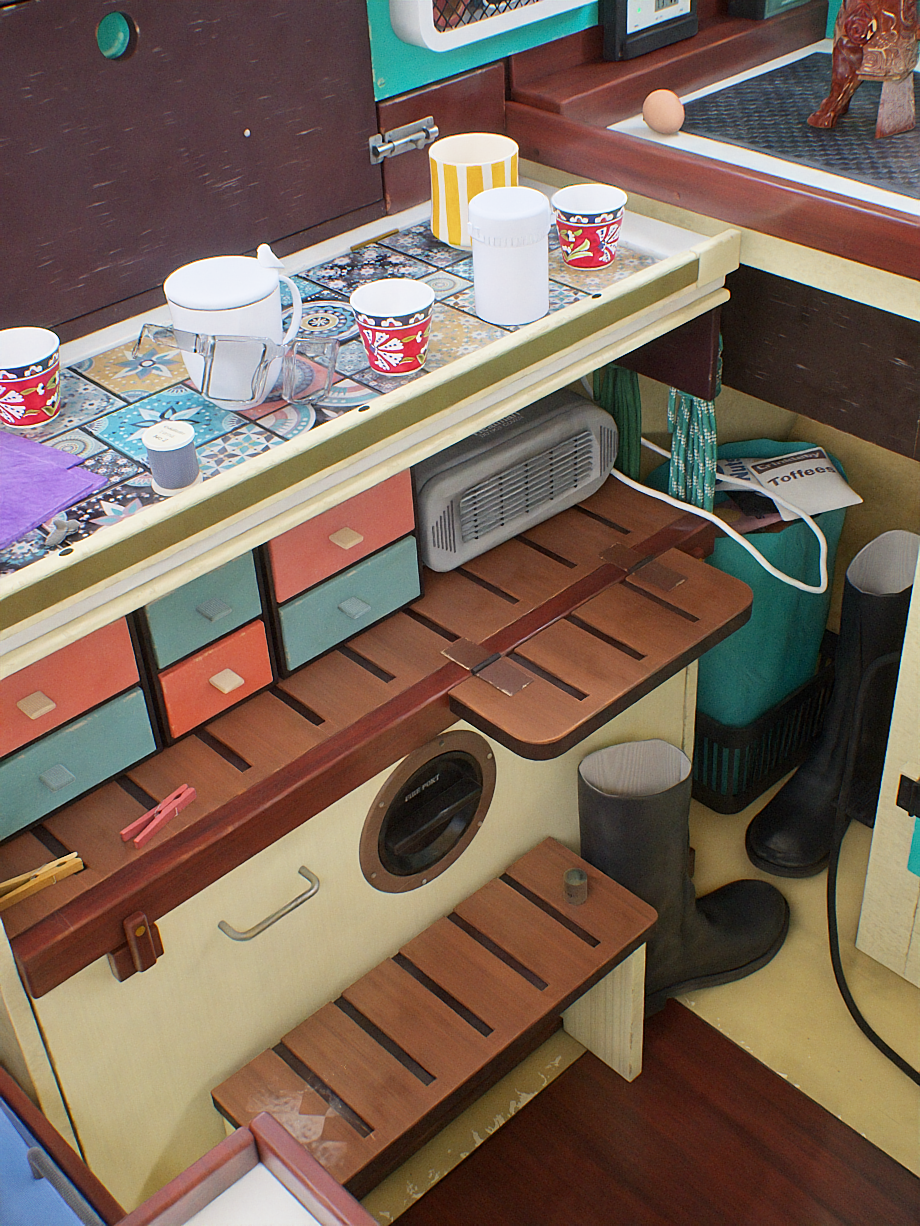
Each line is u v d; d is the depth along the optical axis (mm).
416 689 1374
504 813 1556
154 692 1289
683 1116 1631
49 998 1195
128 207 1304
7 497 1099
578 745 1604
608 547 1546
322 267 1430
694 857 1886
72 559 1023
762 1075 1668
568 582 1500
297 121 1391
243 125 1352
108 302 1329
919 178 1430
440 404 1214
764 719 1892
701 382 1540
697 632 1422
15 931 1163
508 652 1416
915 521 2170
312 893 1328
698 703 1940
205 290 1140
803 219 1354
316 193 1441
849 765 1672
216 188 1359
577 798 1649
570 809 1648
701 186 1424
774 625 1850
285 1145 689
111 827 1250
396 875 1459
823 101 1587
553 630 1436
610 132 1489
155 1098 1344
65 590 1026
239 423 1192
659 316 1401
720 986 1768
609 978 1597
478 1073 1378
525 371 1275
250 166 1375
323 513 1336
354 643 1436
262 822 1265
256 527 1153
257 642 1345
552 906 1530
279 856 1325
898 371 1498
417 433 1234
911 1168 1570
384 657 1417
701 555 1566
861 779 1820
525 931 1502
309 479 1148
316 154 1422
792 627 1884
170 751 1324
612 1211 1546
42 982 1160
